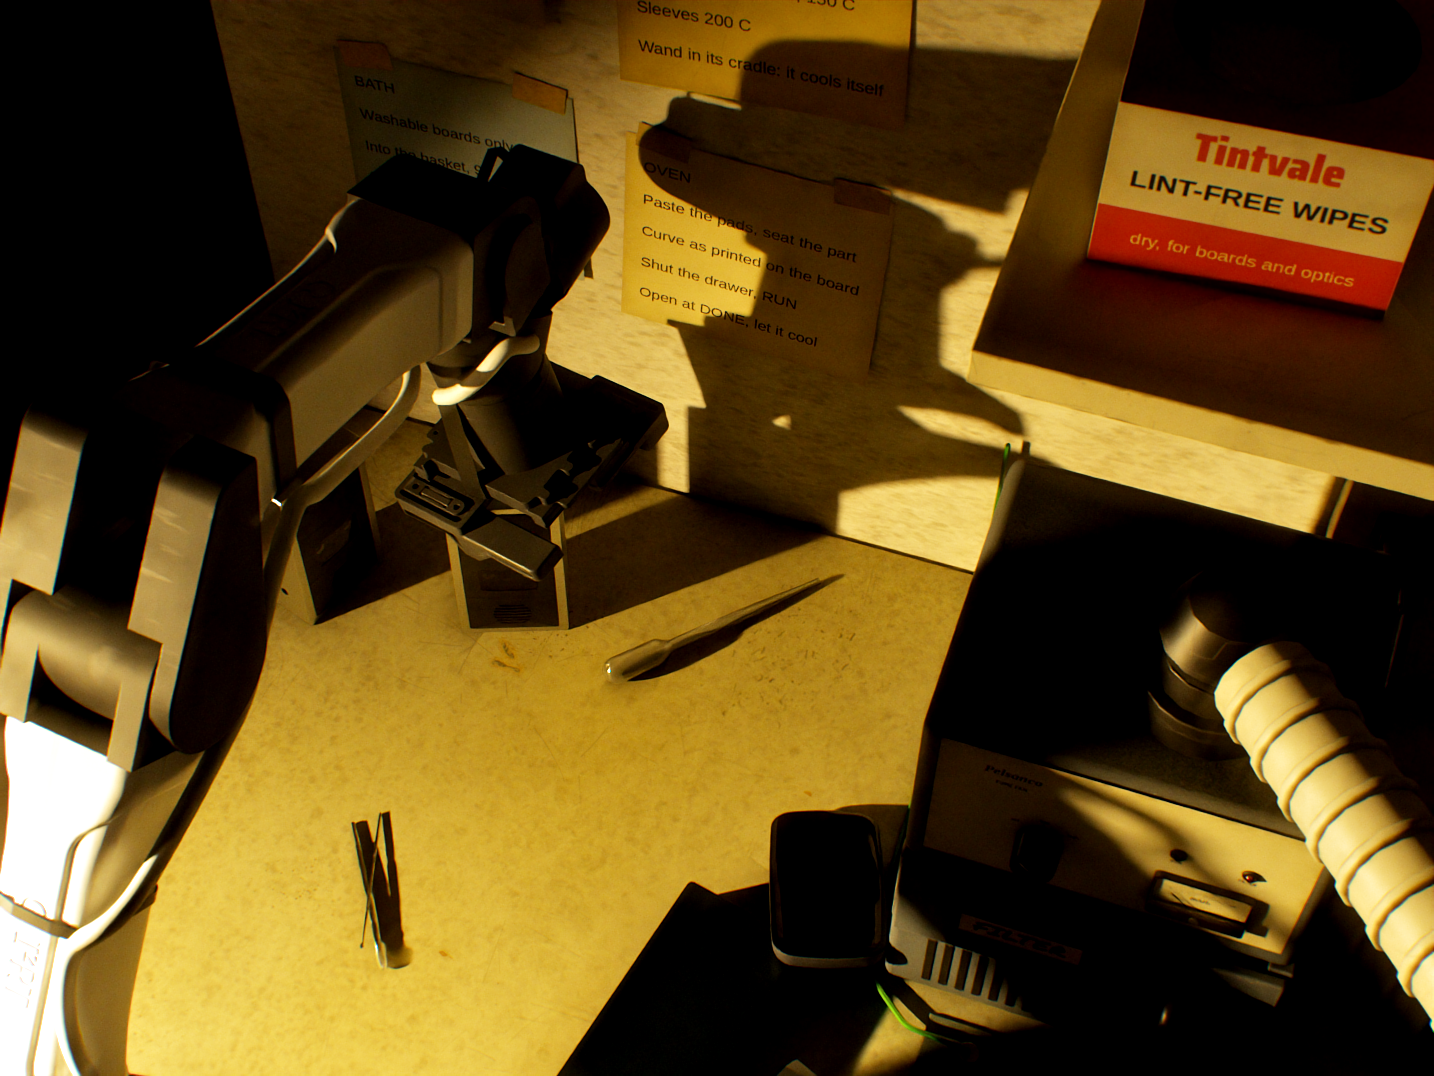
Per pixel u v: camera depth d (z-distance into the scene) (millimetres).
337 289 842
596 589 1238
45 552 765
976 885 963
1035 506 959
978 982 1041
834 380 1161
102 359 2420
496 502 1128
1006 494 965
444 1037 1055
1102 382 751
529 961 1082
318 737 1170
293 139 1161
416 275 864
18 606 776
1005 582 930
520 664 1203
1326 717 787
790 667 1203
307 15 1083
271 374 796
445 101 1096
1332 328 769
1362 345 764
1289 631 831
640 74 1027
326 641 1212
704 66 1011
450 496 1067
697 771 1157
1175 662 840
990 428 1148
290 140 1163
